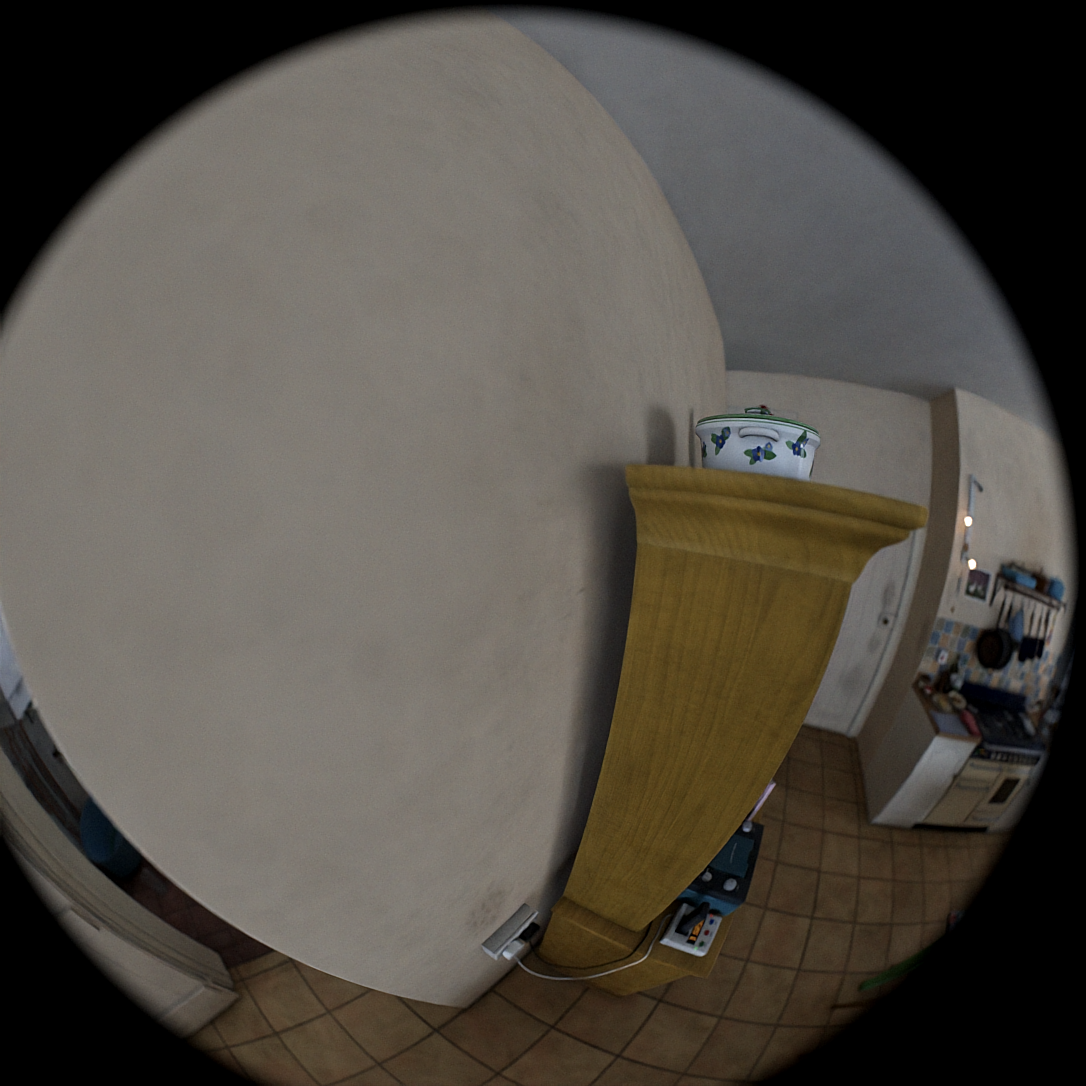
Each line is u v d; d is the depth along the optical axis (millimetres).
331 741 156
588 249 254
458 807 257
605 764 437
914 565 1257
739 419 356
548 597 301
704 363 858
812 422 1669
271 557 122
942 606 895
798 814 1293
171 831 75
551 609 310
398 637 183
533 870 477
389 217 108
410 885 222
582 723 446
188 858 79
